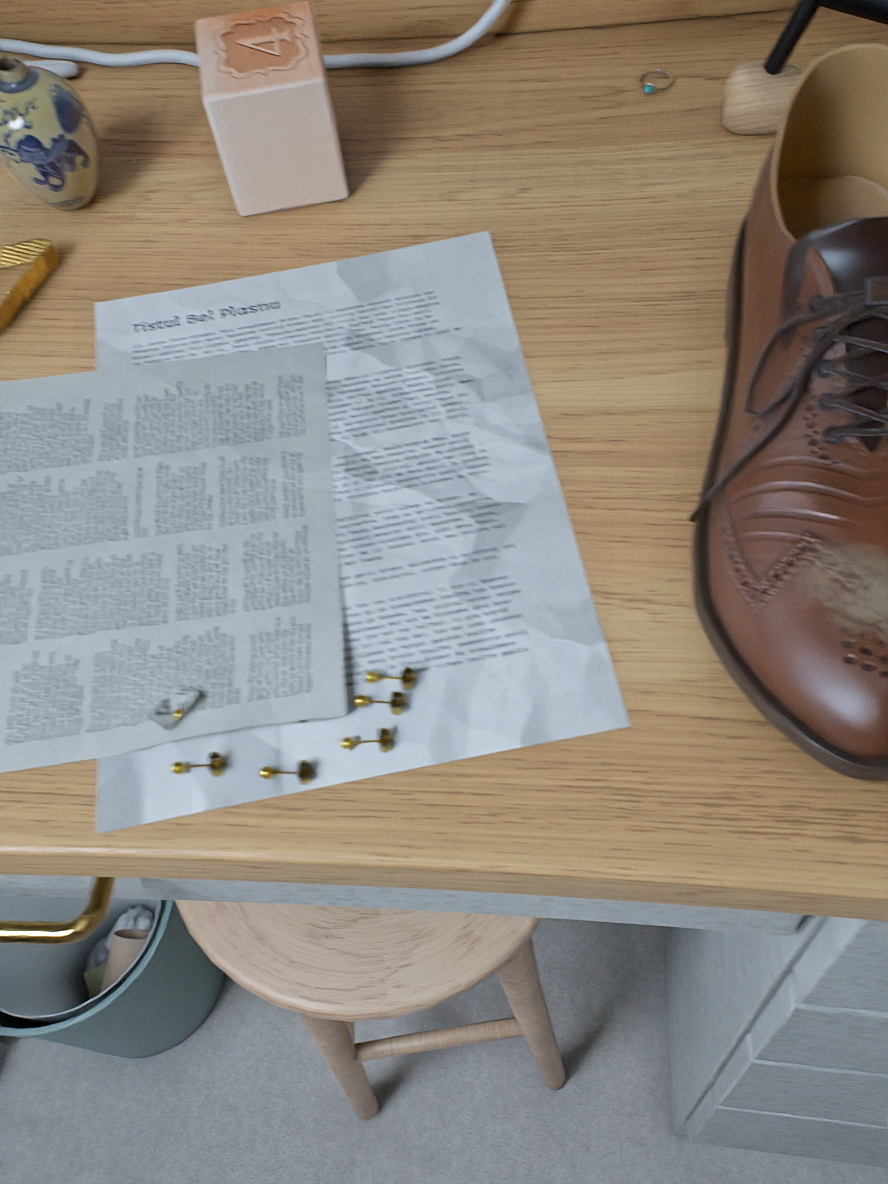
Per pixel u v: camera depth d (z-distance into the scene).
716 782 0.399
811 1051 0.612
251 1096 1.172
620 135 0.596
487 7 0.638
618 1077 1.147
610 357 0.515
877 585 0.384
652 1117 1.126
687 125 0.594
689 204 0.563
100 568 0.477
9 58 0.556
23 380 0.541
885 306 0.398
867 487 0.398
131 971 1.002
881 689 0.369
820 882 0.377
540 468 0.484
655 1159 1.108
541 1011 0.904
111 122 0.643
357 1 0.642
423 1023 1.191
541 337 0.526
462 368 0.520
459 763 0.412
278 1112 1.162
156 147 0.628
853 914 0.393
